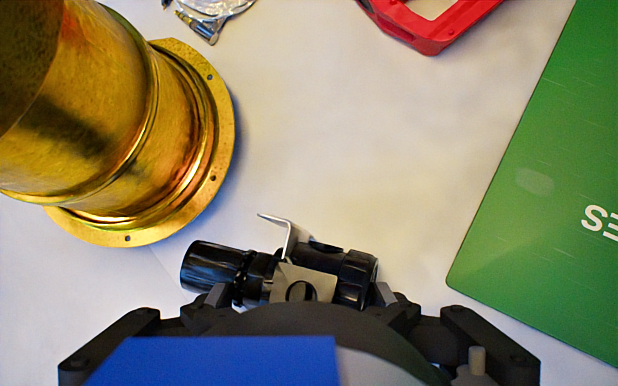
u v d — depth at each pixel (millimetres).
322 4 324
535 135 282
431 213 297
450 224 294
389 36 315
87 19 193
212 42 328
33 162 195
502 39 304
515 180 281
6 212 337
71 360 162
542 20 302
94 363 164
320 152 311
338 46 319
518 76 300
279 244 307
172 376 90
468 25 281
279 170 314
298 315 124
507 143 296
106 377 89
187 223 290
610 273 267
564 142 280
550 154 280
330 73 317
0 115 157
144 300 315
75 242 327
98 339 183
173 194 284
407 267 295
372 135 308
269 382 87
